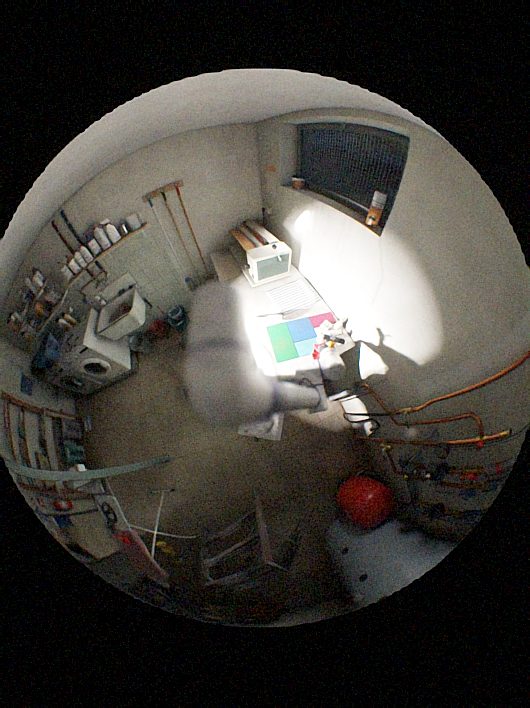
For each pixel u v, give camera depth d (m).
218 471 1.406
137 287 1.550
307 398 0.499
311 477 1.324
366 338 0.937
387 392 0.872
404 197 0.287
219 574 0.653
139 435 1.566
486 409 0.178
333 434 1.500
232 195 1.155
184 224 1.233
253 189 1.158
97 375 1.495
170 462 1.439
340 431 1.505
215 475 1.386
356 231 0.630
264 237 1.194
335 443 1.456
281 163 0.735
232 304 0.293
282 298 1.258
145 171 0.592
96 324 1.346
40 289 0.525
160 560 0.645
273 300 1.256
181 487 1.309
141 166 0.529
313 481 1.302
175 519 1.097
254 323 1.179
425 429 0.564
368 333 0.903
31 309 0.611
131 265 1.291
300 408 0.481
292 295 1.267
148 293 1.704
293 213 1.017
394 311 0.646
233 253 1.517
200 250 1.577
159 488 1.280
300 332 1.124
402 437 0.771
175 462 1.441
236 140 0.633
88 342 1.157
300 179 0.763
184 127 0.316
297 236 1.148
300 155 0.651
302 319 1.168
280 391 0.332
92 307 1.345
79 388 1.444
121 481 1.254
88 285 1.114
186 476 1.373
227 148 0.691
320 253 1.007
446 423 0.414
